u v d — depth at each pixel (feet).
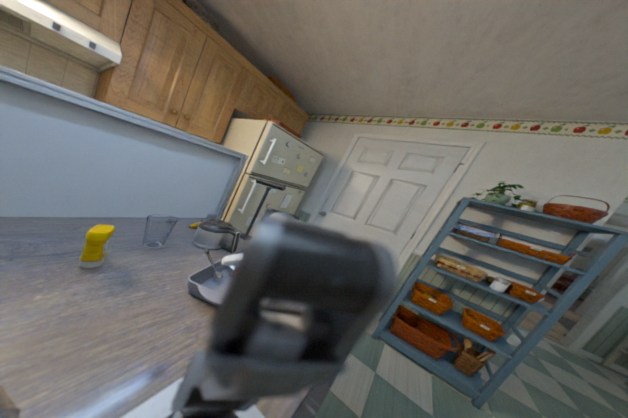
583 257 21.388
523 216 3.907
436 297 4.657
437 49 3.209
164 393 0.912
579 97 3.351
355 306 0.322
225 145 4.921
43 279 1.389
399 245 5.395
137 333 1.198
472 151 4.729
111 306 1.330
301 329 0.410
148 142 2.585
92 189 2.396
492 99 4.000
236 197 4.448
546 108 3.822
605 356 6.489
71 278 1.467
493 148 4.556
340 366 0.338
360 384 3.334
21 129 1.823
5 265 1.415
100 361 1.001
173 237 2.608
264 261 0.274
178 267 1.981
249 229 3.313
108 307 1.316
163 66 3.435
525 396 4.126
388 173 5.771
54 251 1.702
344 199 6.441
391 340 4.375
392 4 2.708
